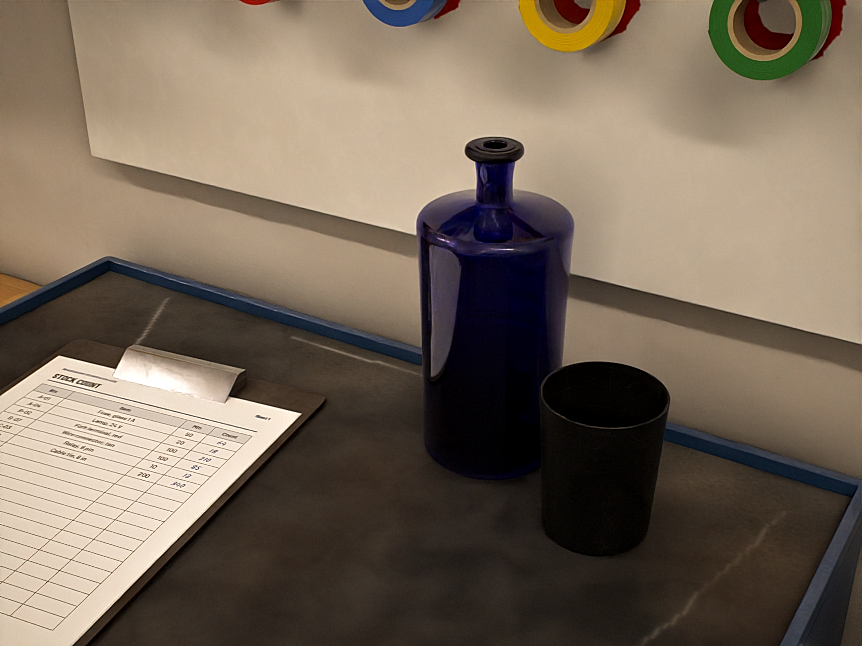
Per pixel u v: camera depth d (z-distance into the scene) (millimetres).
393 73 826
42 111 1069
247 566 696
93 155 1030
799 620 639
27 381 879
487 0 763
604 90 745
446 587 678
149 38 936
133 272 1044
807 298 730
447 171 836
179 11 908
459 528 727
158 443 805
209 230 1017
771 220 722
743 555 703
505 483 768
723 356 799
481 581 683
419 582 682
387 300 941
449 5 779
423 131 832
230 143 937
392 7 759
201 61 917
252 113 911
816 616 663
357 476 776
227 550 709
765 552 705
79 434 815
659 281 781
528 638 641
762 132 702
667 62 716
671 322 810
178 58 929
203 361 878
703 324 797
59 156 1082
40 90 1059
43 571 687
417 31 801
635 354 836
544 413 679
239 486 761
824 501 750
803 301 733
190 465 781
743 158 715
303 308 995
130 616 659
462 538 718
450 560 700
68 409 844
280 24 861
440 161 835
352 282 953
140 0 925
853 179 685
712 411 822
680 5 697
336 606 665
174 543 710
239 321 971
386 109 842
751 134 706
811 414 782
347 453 800
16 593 670
